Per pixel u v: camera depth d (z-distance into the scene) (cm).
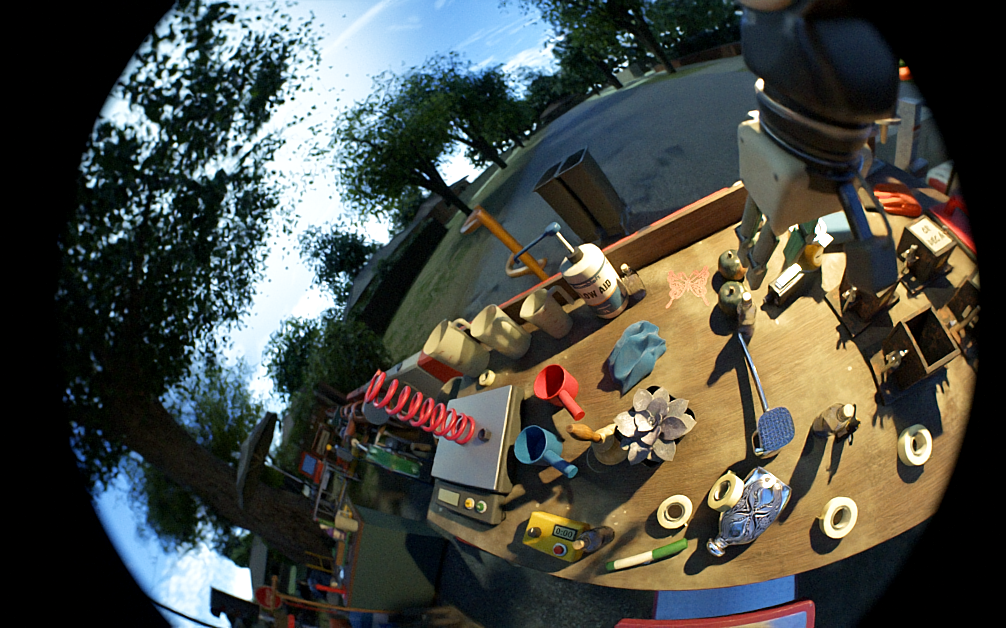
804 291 19.9
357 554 74.4
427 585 88.8
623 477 31.9
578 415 40.7
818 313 16.3
